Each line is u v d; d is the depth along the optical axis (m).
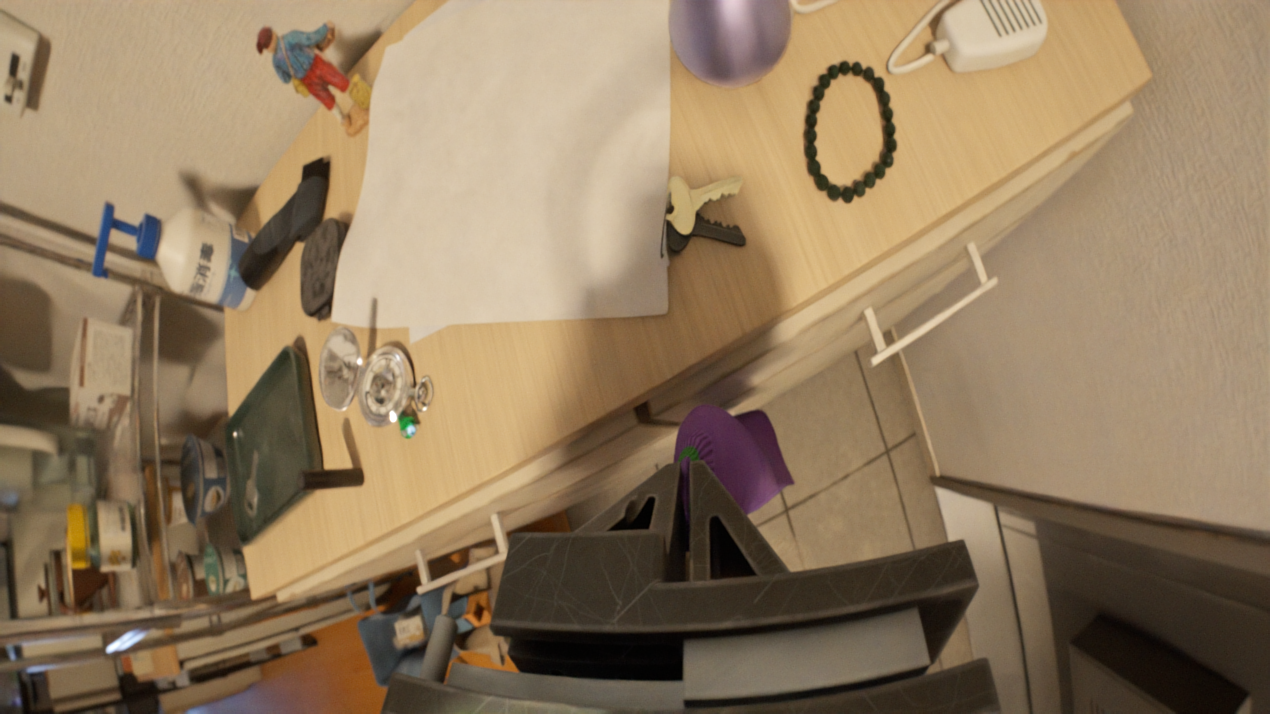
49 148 0.183
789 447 1.095
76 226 0.260
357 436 0.314
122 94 0.227
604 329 0.261
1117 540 0.427
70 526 0.216
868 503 1.017
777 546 1.076
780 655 0.060
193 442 0.619
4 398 0.269
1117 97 0.167
